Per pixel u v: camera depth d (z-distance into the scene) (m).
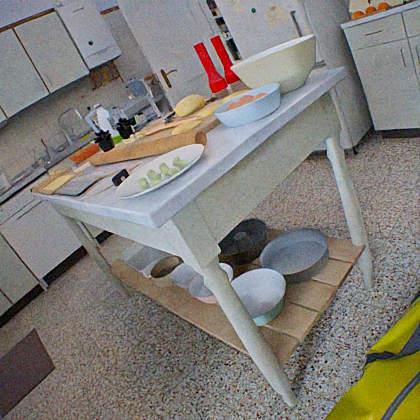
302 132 0.796
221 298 0.703
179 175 0.596
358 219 1.036
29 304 2.517
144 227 0.722
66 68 2.695
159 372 1.322
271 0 1.722
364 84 1.953
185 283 1.270
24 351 1.908
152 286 1.473
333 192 1.903
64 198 0.969
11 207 2.328
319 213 1.791
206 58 0.960
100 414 1.234
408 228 1.357
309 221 1.772
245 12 1.898
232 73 1.021
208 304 1.199
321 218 1.743
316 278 1.060
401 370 0.605
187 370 1.270
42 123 2.925
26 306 2.511
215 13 3.754
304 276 1.061
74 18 2.671
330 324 1.153
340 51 1.925
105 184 0.842
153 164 0.710
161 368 1.338
